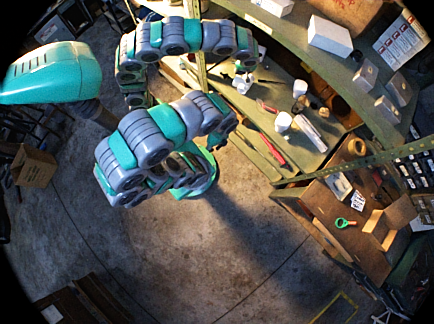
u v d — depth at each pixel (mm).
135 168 304
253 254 1658
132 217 1663
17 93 150
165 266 1599
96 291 1377
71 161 1720
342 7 378
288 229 1712
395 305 870
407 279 721
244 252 1659
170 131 311
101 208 1657
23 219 1531
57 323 621
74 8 1810
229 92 1033
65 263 1505
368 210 911
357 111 417
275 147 1323
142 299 1515
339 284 1618
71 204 1638
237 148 1825
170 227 1668
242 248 1665
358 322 1511
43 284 1392
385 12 356
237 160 1805
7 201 1536
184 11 742
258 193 1760
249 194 1755
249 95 1036
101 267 1545
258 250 1667
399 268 814
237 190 1756
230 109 440
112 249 1592
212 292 1574
